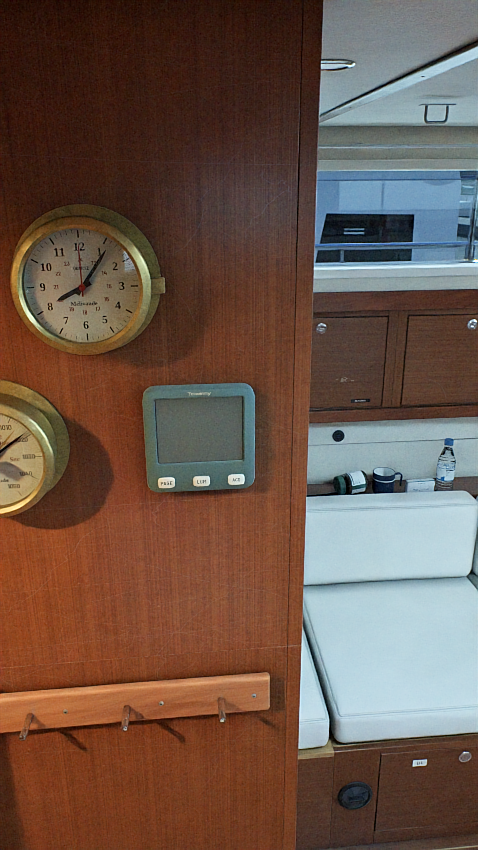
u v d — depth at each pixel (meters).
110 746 0.799
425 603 2.195
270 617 0.758
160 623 0.745
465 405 2.307
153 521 0.699
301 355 0.651
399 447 2.475
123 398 0.648
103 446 0.663
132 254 0.555
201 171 0.582
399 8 0.628
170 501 0.692
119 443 0.664
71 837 0.843
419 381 2.266
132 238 0.592
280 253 0.614
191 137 0.572
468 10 0.639
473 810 1.902
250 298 0.626
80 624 0.734
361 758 1.787
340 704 1.777
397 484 2.482
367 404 2.275
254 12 0.544
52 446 0.615
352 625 2.082
